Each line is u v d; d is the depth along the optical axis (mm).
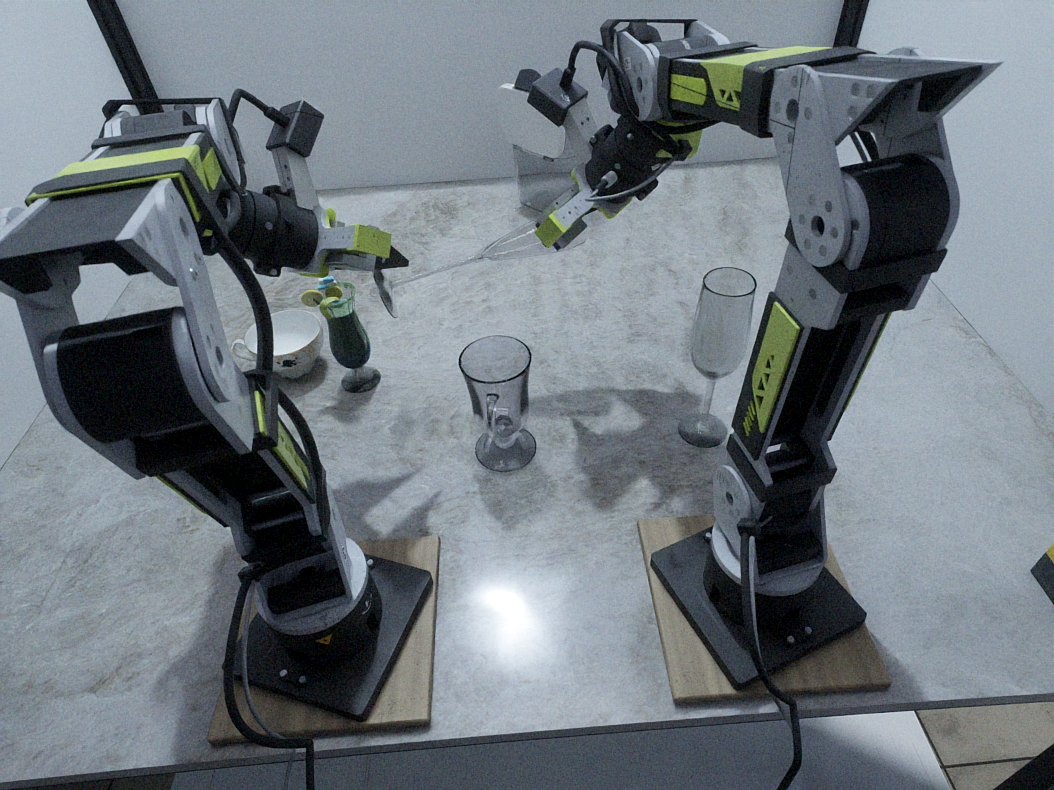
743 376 878
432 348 950
